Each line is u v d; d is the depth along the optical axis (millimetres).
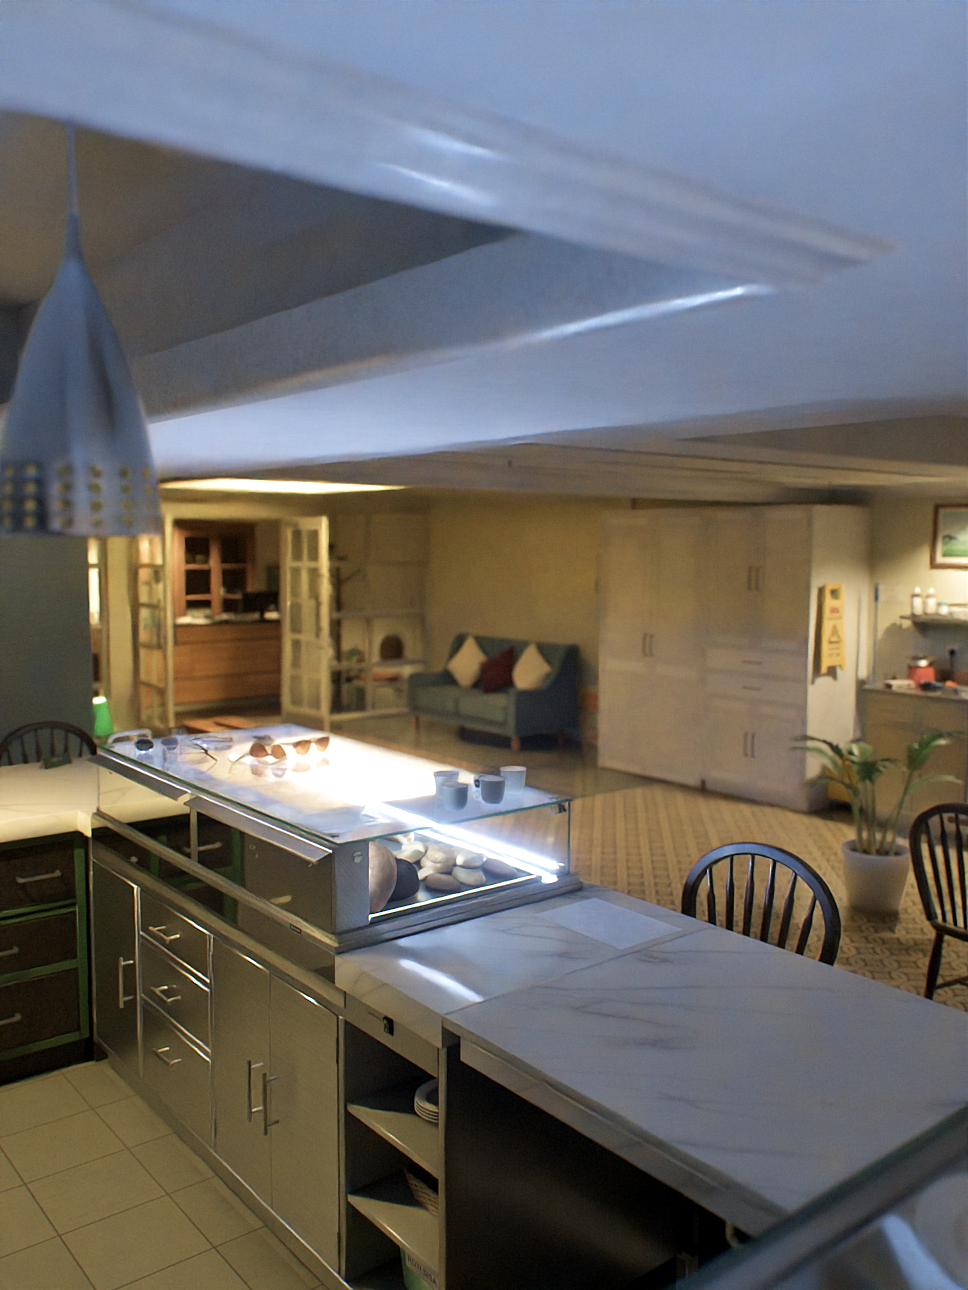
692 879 3188
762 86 715
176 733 4736
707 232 966
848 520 7636
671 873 6156
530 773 8807
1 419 3110
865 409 3381
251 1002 2858
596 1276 2517
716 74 697
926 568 7512
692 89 720
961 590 7327
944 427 5726
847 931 5247
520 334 1392
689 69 690
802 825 7221
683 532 8267
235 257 2285
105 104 658
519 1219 2351
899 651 7700
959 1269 966
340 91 703
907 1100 1822
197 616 12547
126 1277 2757
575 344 1647
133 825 3410
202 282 2412
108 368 1212
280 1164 2776
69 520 1176
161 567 9395
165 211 2403
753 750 7862
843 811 7605
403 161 773
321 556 10286
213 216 2354
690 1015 2146
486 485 5999
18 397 1197
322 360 1744
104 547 9752
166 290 2562
